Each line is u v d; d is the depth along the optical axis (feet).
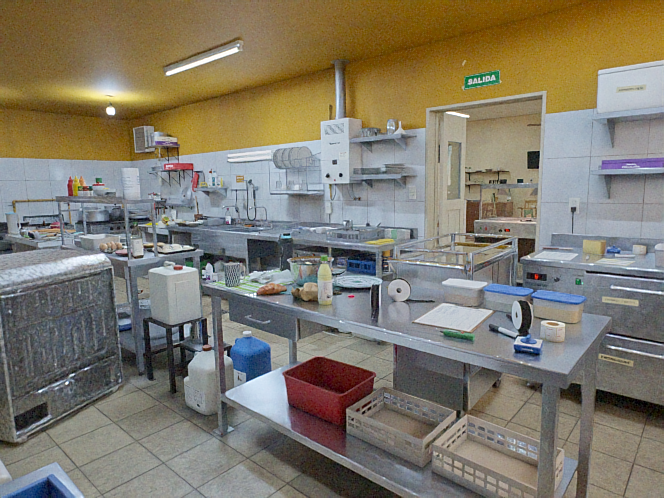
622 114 8.784
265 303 6.634
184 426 8.360
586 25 9.920
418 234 13.440
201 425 8.381
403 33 11.653
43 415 8.254
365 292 6.979
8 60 13.369
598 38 9.799
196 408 8.882
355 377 7.681
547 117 10.662
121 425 8.438
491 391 9.525
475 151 37.855
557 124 10.535
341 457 6.073
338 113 14.305
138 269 11.105
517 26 10.884
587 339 4.726
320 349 12.153
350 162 14.067
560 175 10.623
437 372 7.928
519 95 11.033
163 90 17.860
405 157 13.422
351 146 14.041
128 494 6.527
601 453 7.286
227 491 6.548
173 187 22.829
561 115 10.455
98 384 9.380
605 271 8.127
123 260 10.256
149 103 20.517
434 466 5.677
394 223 13.980
